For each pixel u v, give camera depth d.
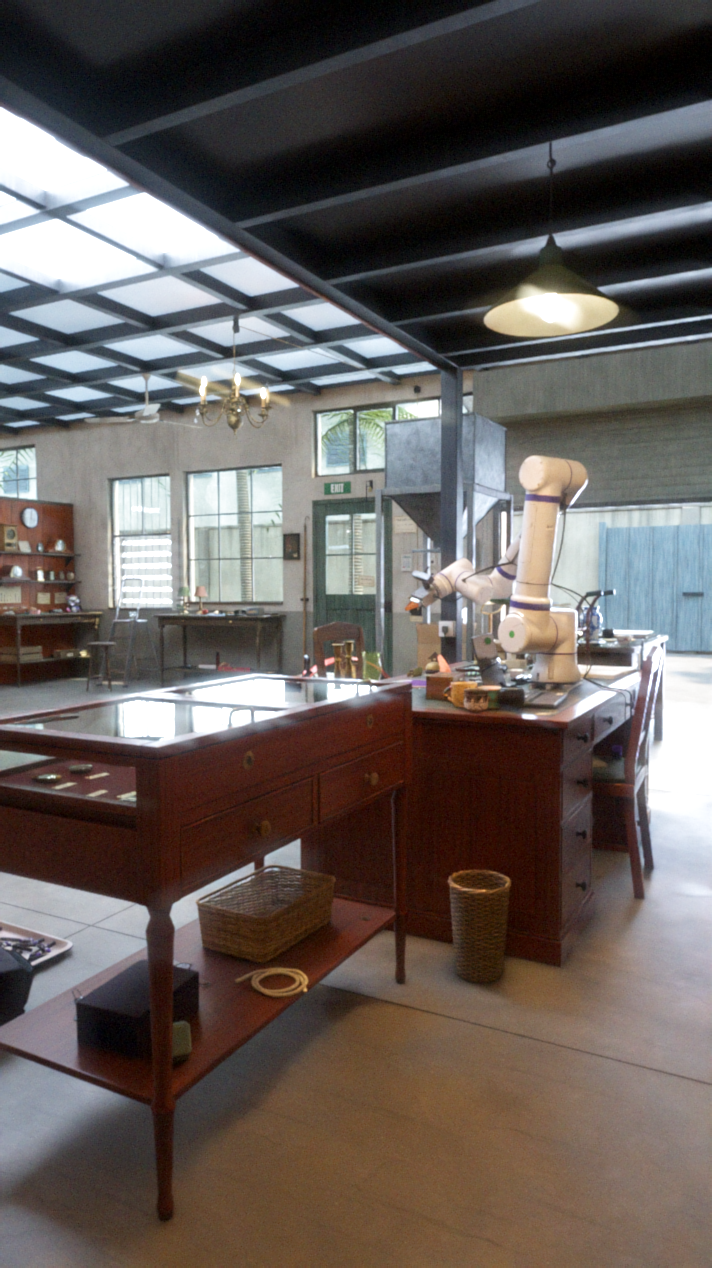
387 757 2.309
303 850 3.009
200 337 7.358
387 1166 1.692
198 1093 1.939
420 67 2.174
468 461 5.129
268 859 3.603
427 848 2.775
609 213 2.874
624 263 3.446
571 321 2.531
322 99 2.315
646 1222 1.540
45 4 1.933
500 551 8.344
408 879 2.815
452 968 2.567
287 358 8.111
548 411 7.652
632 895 3.165
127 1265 1.448
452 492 4.802
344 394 9.084
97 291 5.912
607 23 2.008
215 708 1.983
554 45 2.088
